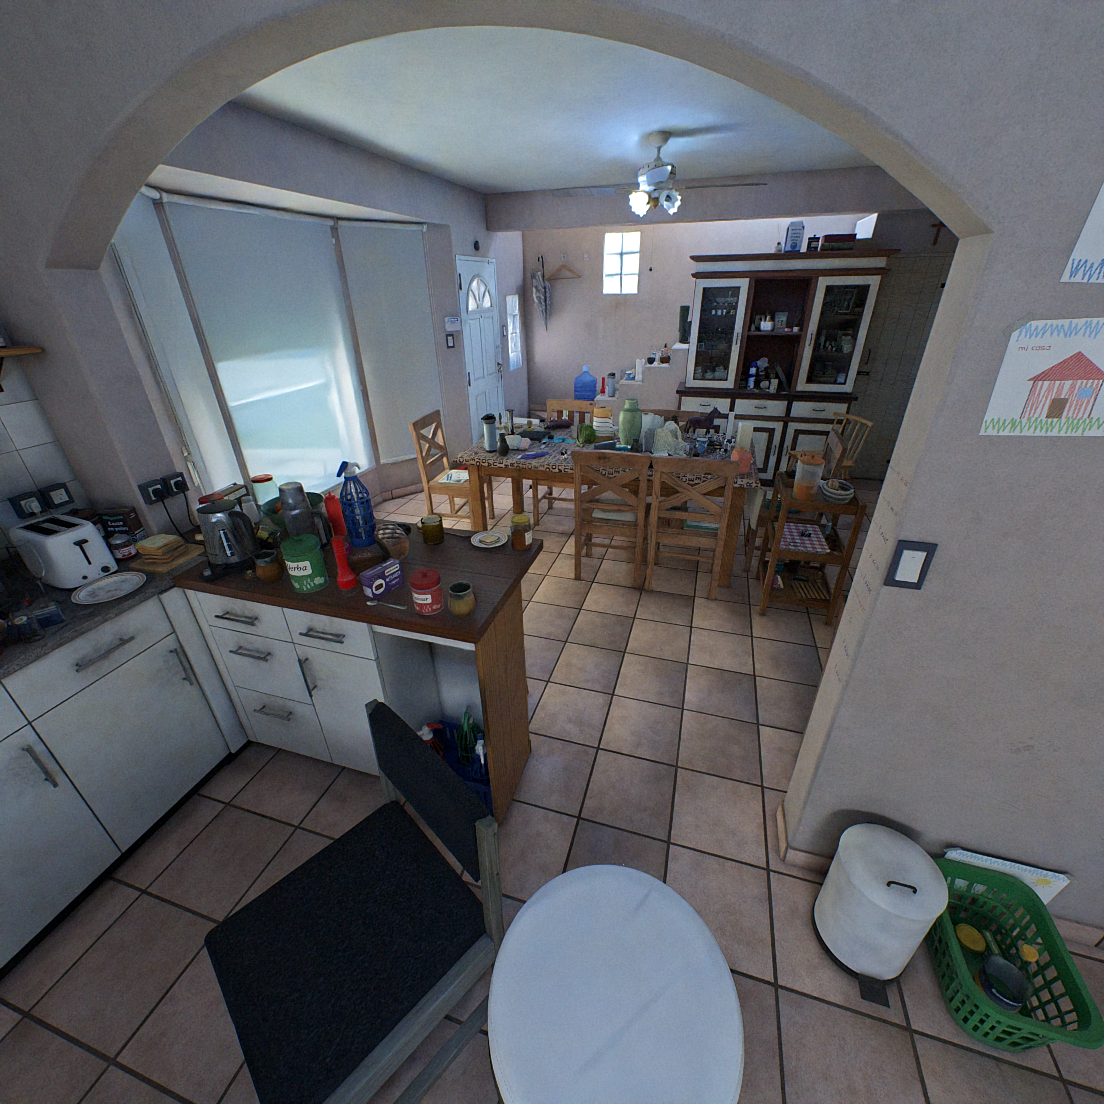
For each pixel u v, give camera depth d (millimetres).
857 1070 1279
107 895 1680
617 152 3333
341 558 1536
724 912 1605
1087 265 856
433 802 1142
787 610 3078
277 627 1709
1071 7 738
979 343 946
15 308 1622
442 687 2085
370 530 1889
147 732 1729
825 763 1500
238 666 1890
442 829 1158
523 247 5742
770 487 4920
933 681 1281
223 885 1702
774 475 4902
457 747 2166
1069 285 874
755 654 2716
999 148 824
